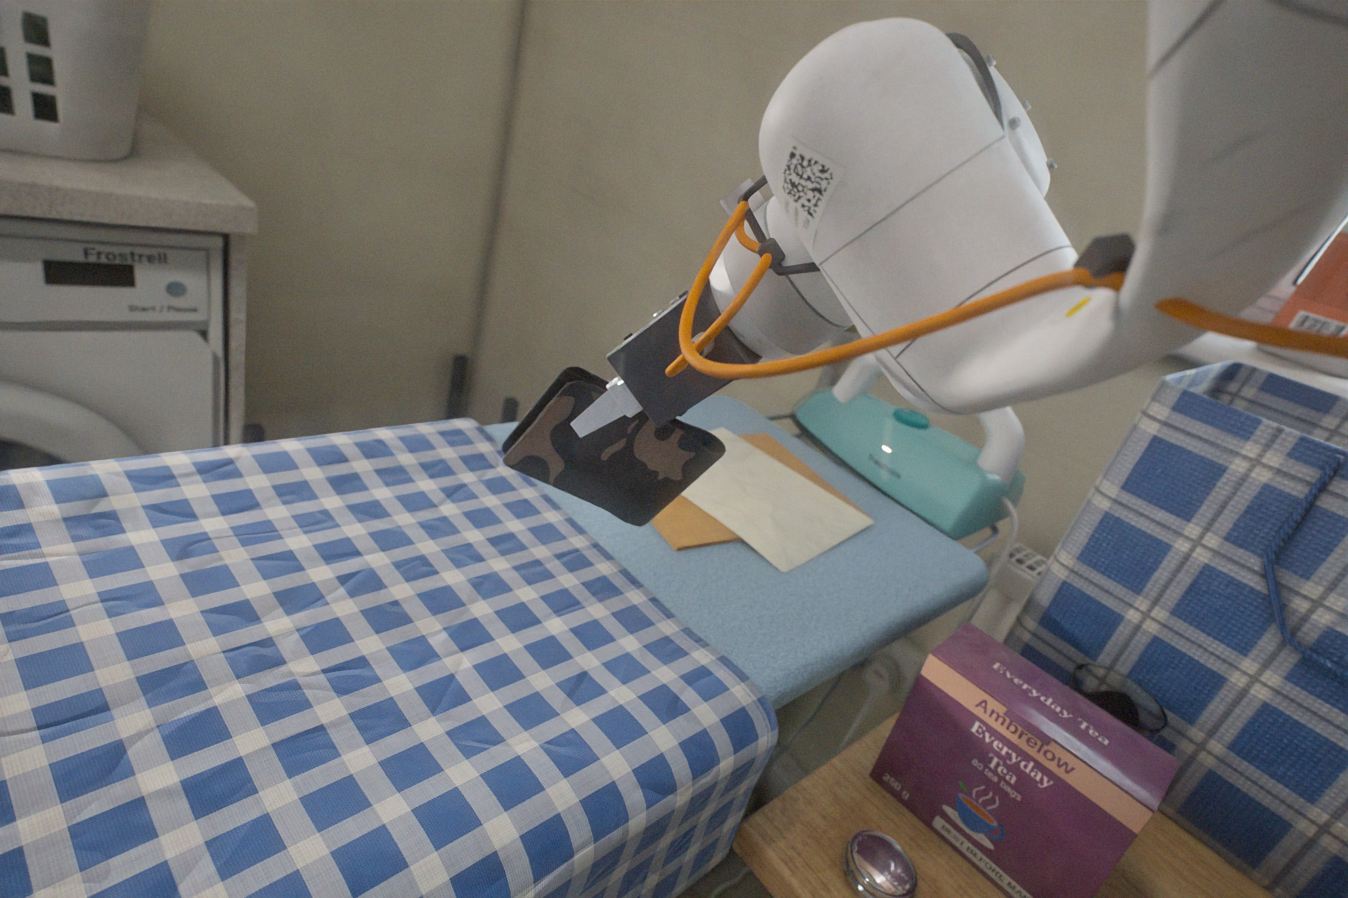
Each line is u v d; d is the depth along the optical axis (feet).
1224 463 2.140
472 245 6.546
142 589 1.560
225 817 1.227
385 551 1.817
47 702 1.329
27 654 1.395
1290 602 2.097
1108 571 2.362
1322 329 3.046
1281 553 2.093
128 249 3.357
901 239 0.894
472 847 1.254
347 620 1.610
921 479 2.774
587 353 5.963
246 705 1.394
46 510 1.665
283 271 5.694
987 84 1.037
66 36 3.083
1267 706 2.166
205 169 3.688
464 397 7.251
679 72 4.940
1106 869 1.809
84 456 3.526
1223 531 2.163
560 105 5.779
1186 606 2.245
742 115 4.643
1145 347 0.732
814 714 4.521
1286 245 0.648
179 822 1.210
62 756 1.260
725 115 4.730
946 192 0.875
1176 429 2.198
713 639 1.854
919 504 2.780
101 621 1.479
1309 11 0.506
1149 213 0.630
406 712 1.454
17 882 1.115
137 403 3.671
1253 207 0.607
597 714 1.541
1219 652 2.213
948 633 4.164
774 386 4.737
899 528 2.595
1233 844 2.274
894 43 0.870
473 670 1.577
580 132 5.667
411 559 1.816
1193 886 2.189
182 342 3.658
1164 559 2.262
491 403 7.019
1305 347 0.640
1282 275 0.695
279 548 1.741
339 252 5.876
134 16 3.211
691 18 4.820
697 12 4.782
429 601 1.713
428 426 2.317
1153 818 2.358
